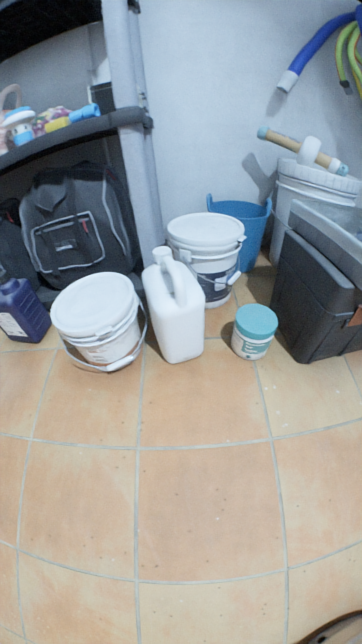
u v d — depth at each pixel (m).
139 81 0.381
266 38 0.226
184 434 0.496
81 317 0.481
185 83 0.445
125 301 0.493
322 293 0.414
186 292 0.471
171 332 0.509
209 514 0.375
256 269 0.893
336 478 0.377
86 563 0.300
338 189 0.487
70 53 0.264
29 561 0.279
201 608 0.230
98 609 0.221
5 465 0.440
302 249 0.451
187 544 0.336
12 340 0.741
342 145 0.555
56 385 0.602
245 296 0.785
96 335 0.454
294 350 0.589
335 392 0.517
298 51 0.242
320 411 0.491
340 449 0.419
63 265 0.670
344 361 0.574
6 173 0.605
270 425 0.489
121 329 0.513
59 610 0.199
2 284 0.544
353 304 0.386
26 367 0.652
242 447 0.464
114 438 0.498
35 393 0.587
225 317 0.724
